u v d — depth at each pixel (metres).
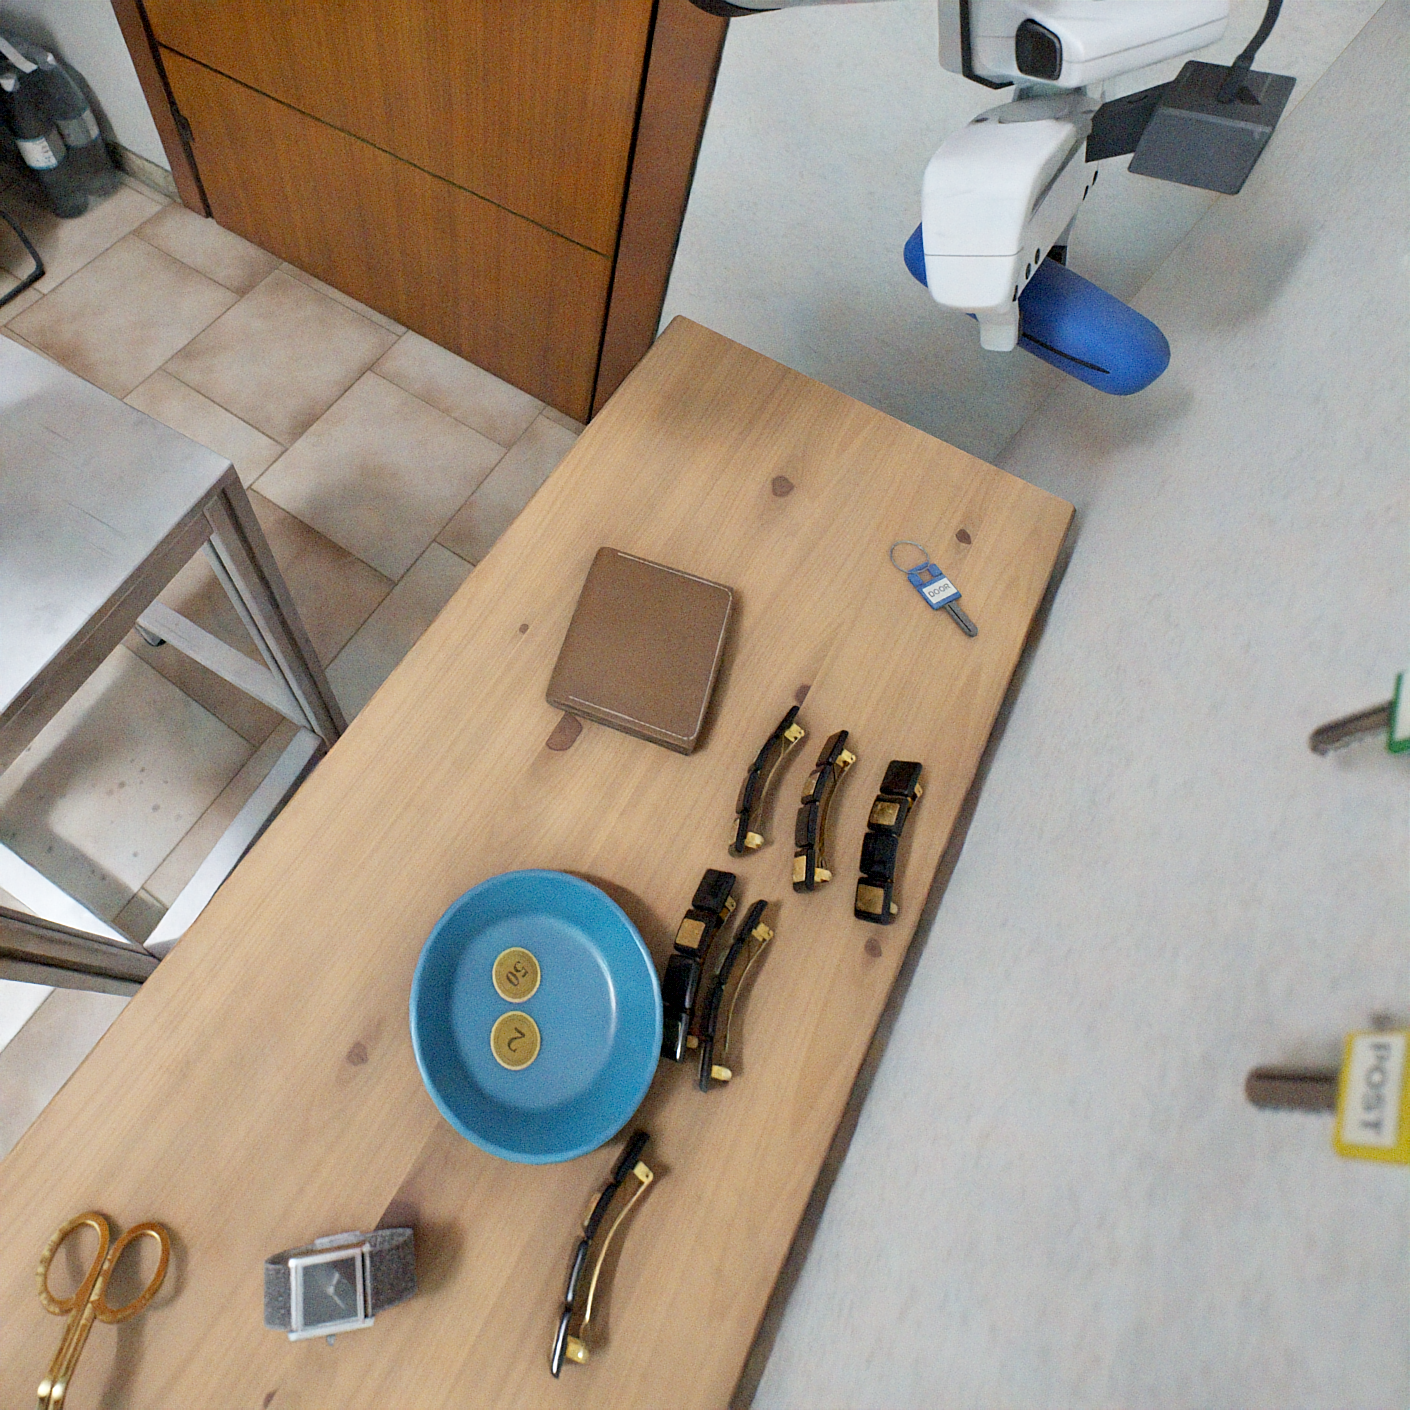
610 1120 0.402
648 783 0.511
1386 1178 0.190
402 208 1.492
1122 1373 0.224
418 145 1.358
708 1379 0.375
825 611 0.573
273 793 1.140
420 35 1.200
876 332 1.126
